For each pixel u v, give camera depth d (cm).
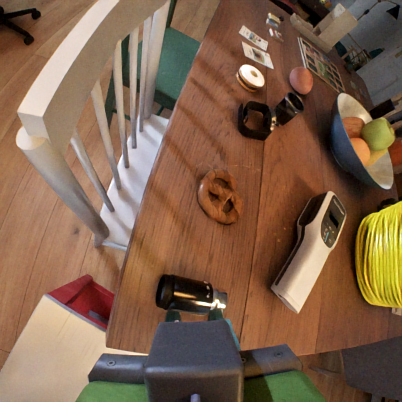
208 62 39.2
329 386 114.9
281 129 42.2
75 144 22.1
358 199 49.1
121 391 6.3
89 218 30.9
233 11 52.5
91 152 96.6
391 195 62.2
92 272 82.8
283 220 35.2
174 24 150.7
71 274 78.8
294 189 38.5
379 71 167.9
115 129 105.0
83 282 53.7
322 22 68.9
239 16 52.7
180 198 28.5
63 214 84.0
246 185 33.8
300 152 42.8
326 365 118.8
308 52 62.4
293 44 62.1
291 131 43.6
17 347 19.2
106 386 6.5
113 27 18.9
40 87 11.2
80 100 17.9
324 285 35.5
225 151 34.0
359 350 79.9
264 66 47.8
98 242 57.9
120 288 22.3
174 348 6.6
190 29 156.7
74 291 36.4
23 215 76.1
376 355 71.6
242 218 31.7
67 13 111.4
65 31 107.2
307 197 39.6
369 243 38.0
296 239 35.3
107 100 78.8
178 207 28.0
